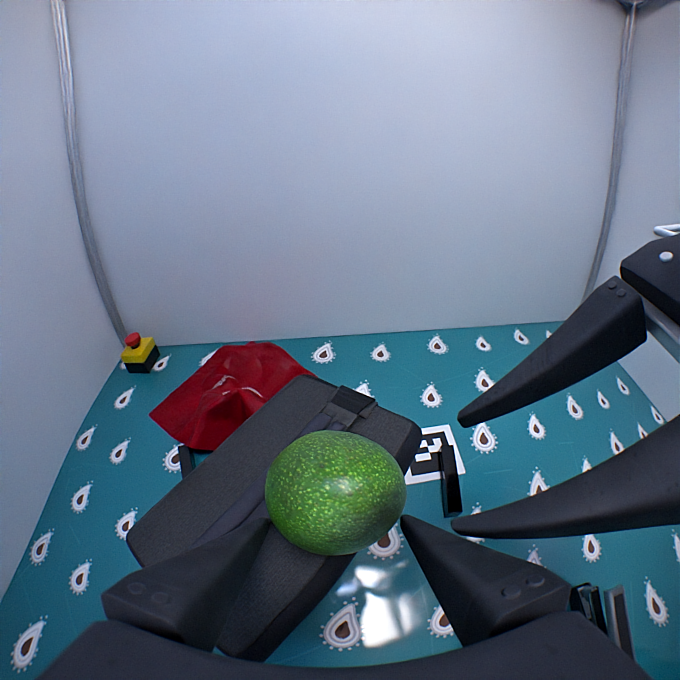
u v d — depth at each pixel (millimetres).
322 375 516
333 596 204
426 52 278
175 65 257
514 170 409
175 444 379
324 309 578
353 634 160
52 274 320
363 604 194
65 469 285
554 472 292
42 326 298
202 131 352
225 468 186
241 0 195
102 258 456
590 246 498
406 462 201
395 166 418
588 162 364
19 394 225
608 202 409
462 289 567
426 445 379
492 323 627
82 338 419
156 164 370
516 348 551
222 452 201
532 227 480
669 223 240
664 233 54
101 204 387
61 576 135
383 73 312
